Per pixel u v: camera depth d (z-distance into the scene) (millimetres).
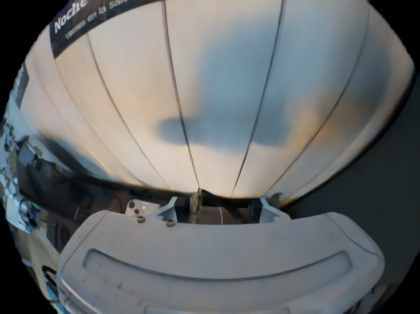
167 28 85
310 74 111
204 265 50
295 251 53
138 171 368
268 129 198
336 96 123
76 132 214
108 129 212
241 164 292
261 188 404
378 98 89
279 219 90
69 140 241
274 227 73
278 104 157
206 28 86
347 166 262
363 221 155
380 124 124
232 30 87
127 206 393
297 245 56
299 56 97
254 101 159
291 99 146
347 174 235
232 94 154
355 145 192
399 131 74
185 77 136
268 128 196
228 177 352
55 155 345
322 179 334
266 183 370
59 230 294
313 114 159
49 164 391
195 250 58
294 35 78
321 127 177
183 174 356
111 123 198
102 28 57
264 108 166
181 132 218
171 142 242
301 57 97
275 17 67
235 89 147
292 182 357
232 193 464
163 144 249
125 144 254
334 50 74
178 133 221
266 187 395
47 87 79
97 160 334
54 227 278
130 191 545
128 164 335
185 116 189
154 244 59
